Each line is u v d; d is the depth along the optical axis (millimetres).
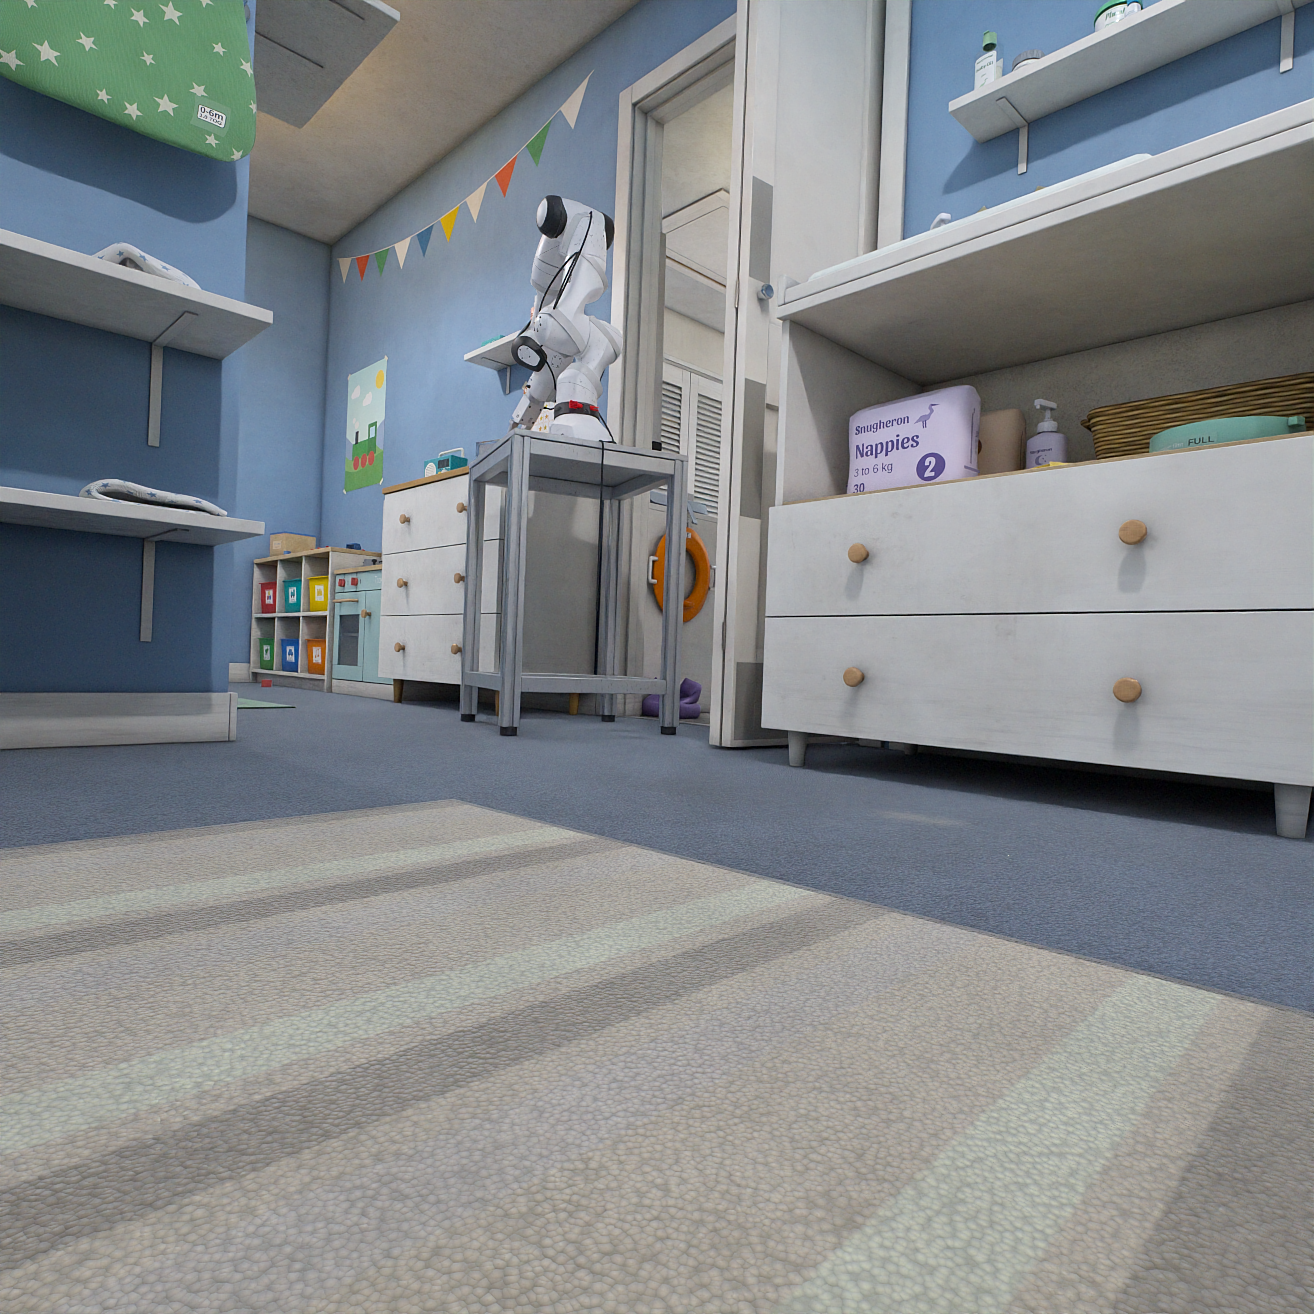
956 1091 369
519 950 524
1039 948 566
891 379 1853
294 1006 430
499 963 501
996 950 559
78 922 545
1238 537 1052
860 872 781
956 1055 404
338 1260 253
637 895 657
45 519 1341
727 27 2434
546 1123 332
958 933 592
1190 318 1525
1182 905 709
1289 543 1015
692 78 2591
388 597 3014
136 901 594
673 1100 353
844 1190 296
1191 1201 298
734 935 569
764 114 1839
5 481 1399
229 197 1627
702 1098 355
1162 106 1624
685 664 3073
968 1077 382
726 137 3434
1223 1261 267
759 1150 319
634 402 2761
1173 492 1106
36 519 1345
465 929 560
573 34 2898
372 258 4120
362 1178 293
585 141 2926
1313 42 1457
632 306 2745
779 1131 332
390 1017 422
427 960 502
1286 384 1255
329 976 471
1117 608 1150
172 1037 392
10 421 1401
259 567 4242
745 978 492
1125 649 1142
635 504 2759
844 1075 380
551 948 530
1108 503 1163
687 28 2576
